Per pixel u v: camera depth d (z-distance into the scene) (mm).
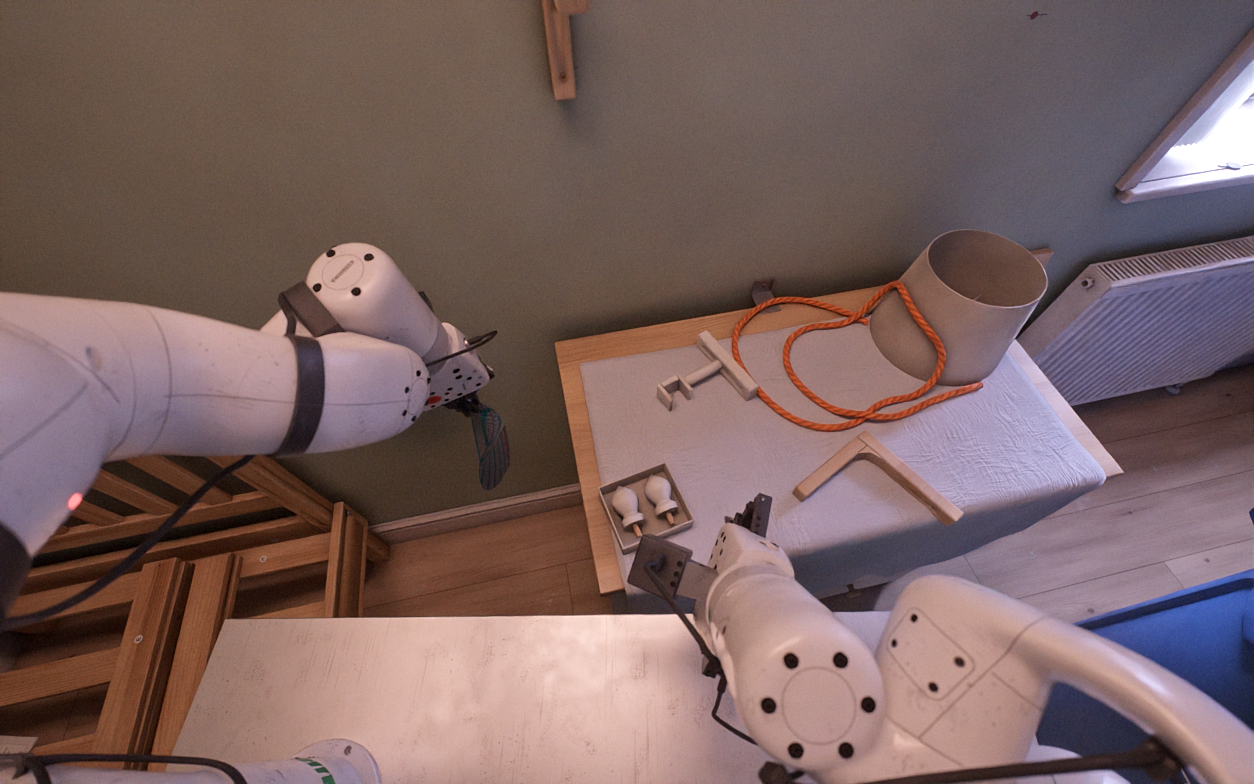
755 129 681
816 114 683
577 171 675
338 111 556
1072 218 979
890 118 712
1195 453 1660
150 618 1063
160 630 1057
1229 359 1556
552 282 826
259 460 980
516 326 892
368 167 612
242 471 961
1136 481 1608
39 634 1381
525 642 623
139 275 662
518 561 1485
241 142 560
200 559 1161
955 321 756
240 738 572
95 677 1062
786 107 665
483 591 1440
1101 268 1078
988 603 249
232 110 534
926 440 786
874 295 890
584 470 763
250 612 1414
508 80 567
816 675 242
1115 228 1035
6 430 156
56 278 641
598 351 886
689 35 569
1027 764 208
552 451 1293
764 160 724
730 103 644
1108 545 1499
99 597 1148
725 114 655
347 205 645
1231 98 883
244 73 510
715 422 806
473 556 1494
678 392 837
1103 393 1559
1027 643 230
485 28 523
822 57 622
